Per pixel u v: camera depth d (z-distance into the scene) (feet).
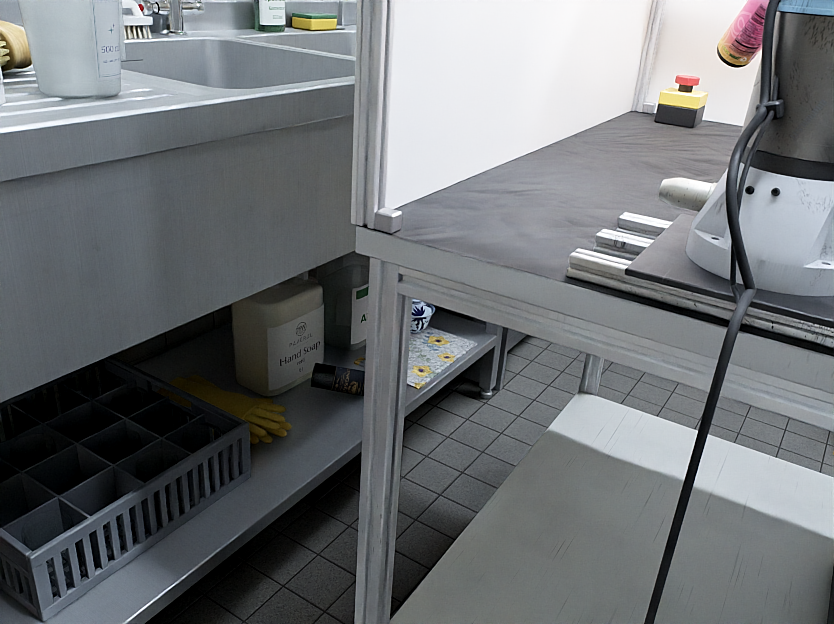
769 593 3.666
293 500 4.265
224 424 4.258
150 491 3.657
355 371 5.147
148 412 4.372
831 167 1.673
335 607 4.333
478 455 5.778
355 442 4.723
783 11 1.651
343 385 5.093
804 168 1.685
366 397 2.527
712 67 4.283
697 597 3.608
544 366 7.153
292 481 4.332
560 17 3.172
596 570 3.723
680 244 2.023
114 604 3.450
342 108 3.485
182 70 4.693
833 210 1.709
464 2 2.437
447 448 5.829
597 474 4.439
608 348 1.977
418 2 2.205
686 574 3.742
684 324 1.809
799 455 6.080
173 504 3.834
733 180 1.557
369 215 2.208
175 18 4.668
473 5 2.495
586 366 5.234
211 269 3.092
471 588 3.558
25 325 2.446
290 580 4.501
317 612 4.291
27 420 4.226
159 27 4.795
